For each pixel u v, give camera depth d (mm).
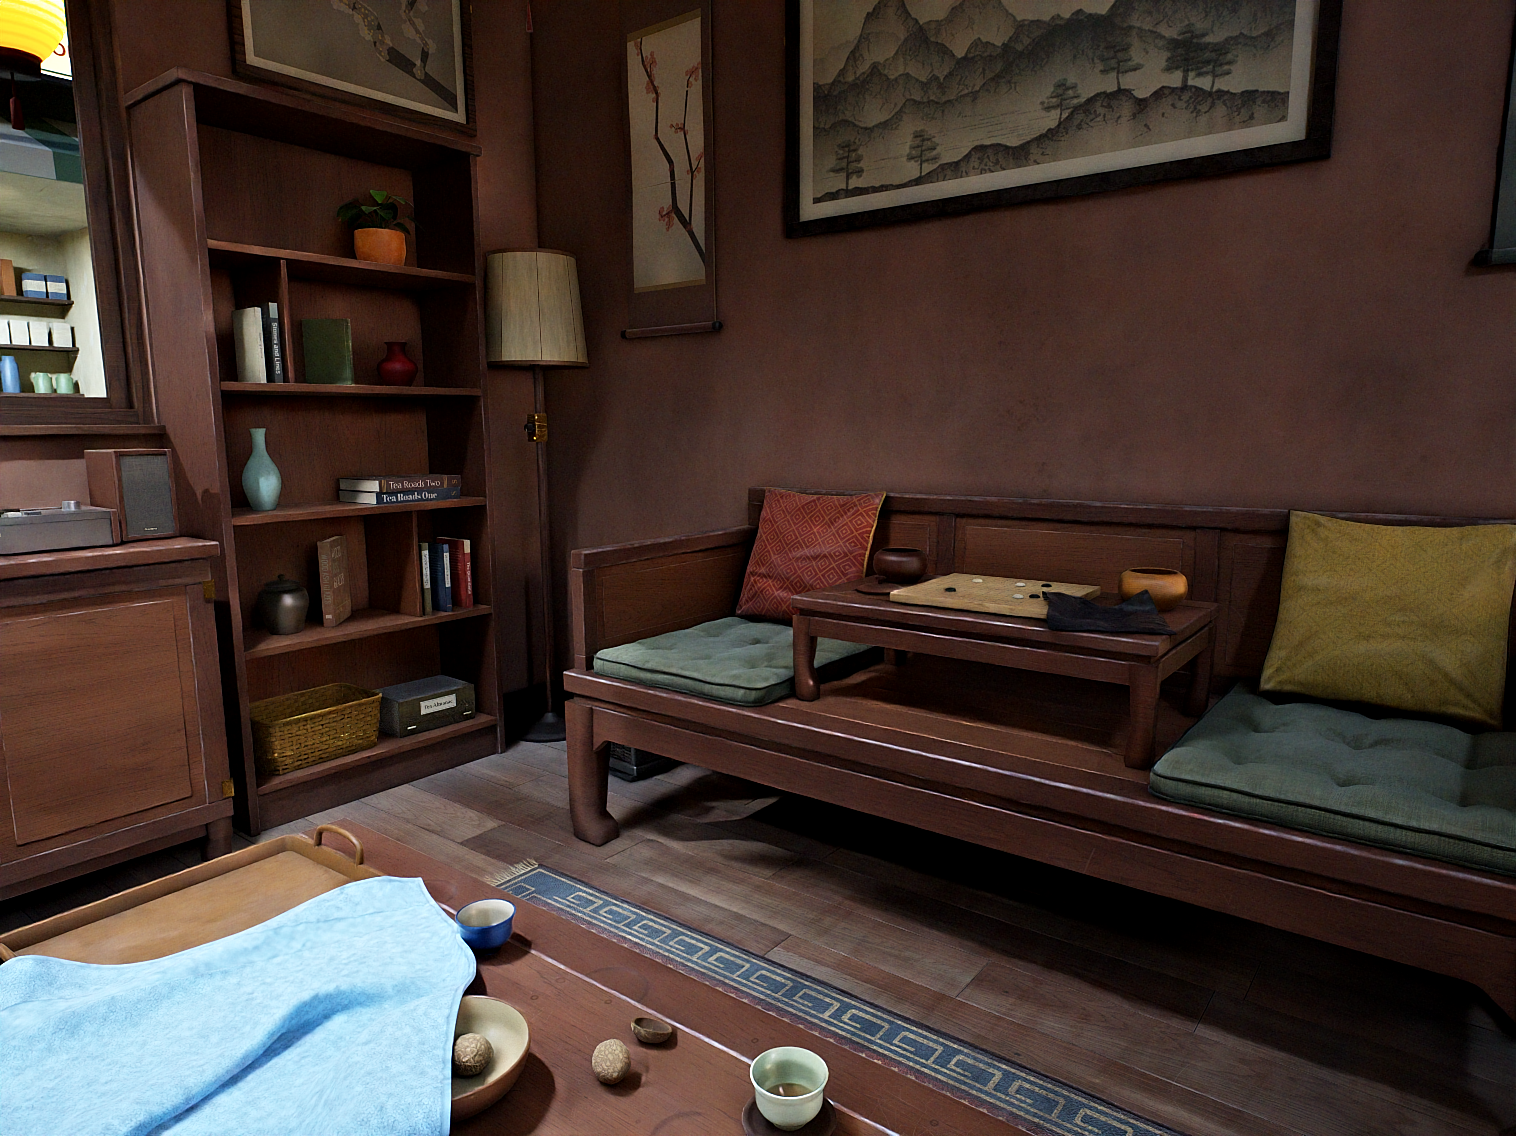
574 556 2262
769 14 2615
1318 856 1338
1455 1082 1478
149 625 2075
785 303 2701
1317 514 1887
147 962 1036
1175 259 2067
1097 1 2090
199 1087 829
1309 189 1902
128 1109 793
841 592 2045
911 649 1856
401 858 1307
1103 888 2099
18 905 2060
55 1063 884
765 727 1927
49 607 1929
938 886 2114
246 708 2351
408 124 2880
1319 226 1899
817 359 2659
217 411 2238
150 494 2172
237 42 2461
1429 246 1796
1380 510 1896
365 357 2819
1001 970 1788
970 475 2422
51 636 1935
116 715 2040
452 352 2872
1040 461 2306
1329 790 1391
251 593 2619
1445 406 1812
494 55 3095
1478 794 1382
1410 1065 1518
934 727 1855
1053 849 1593
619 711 2215
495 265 2894
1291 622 1817
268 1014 956
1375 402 1879
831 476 2678
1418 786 1402
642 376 3073
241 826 2417
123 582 2022
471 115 3019
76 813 1997
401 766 2724
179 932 1108
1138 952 1846
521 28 3167
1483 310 1760
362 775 2630
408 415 2946
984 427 2383
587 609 2277
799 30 2554
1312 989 1721
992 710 1961
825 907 2026
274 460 2636
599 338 3171
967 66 2285
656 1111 822
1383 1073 1500
